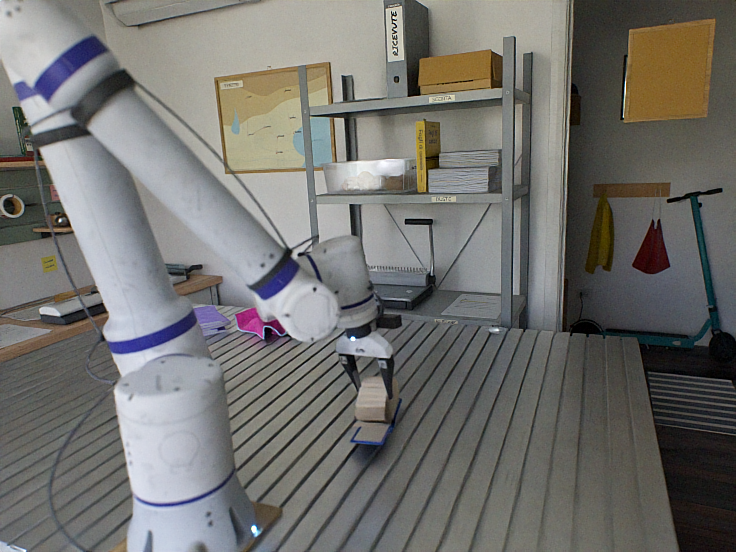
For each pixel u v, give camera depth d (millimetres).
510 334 1739
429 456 1080
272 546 856
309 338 868
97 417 1326
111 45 2887
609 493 956
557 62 1981
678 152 3694
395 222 2420
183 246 3015
